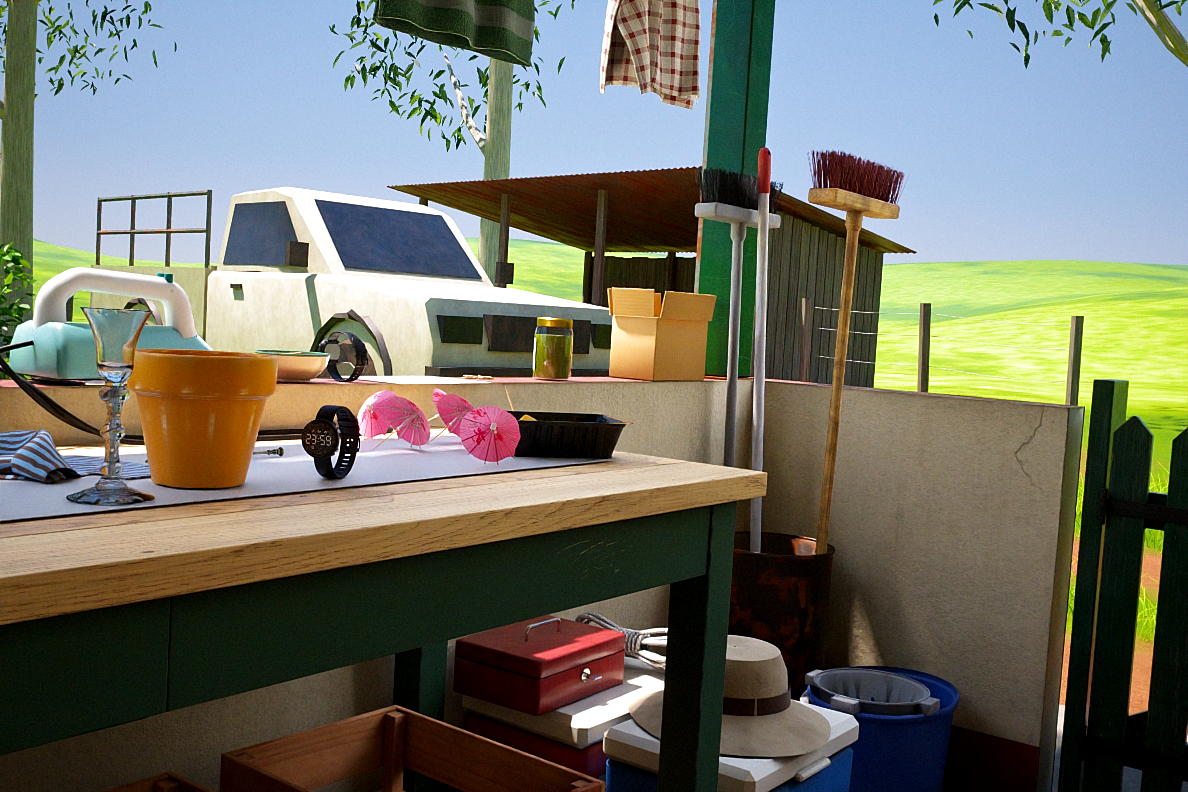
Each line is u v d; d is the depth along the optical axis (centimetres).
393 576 110.1
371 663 190.1
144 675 89.8
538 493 128.0
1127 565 231.3
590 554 134.3
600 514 129.6
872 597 263.4
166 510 104.9
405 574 111.3
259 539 94.6
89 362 147.8
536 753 193.3
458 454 156.2
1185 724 225.6
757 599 247.0
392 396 170.0
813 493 271.6
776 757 177.2
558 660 191.7
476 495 124.0
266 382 116.8
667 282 1518.1
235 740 170.2
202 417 113.3
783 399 275.6
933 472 254.6
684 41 250.3
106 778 154.4
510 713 196.5
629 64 241.0
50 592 80.2
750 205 262.4
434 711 190.2
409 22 195.1
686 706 157.3
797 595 246.9
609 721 192.8
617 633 207.6
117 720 88.3
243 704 170.8
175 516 102.3
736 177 254.9
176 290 160.9
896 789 225.4
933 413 254.3
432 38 201.0
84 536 91.8
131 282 155.7
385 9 185.8
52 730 84.3
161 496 110.3
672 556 148.1
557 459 157.1
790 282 1187.8
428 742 172.8
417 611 113.0
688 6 250.4
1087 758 236.4
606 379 243.3
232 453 116.0
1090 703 235.8
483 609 120.6
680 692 157.9
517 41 209.4
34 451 114.9
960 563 251.5
